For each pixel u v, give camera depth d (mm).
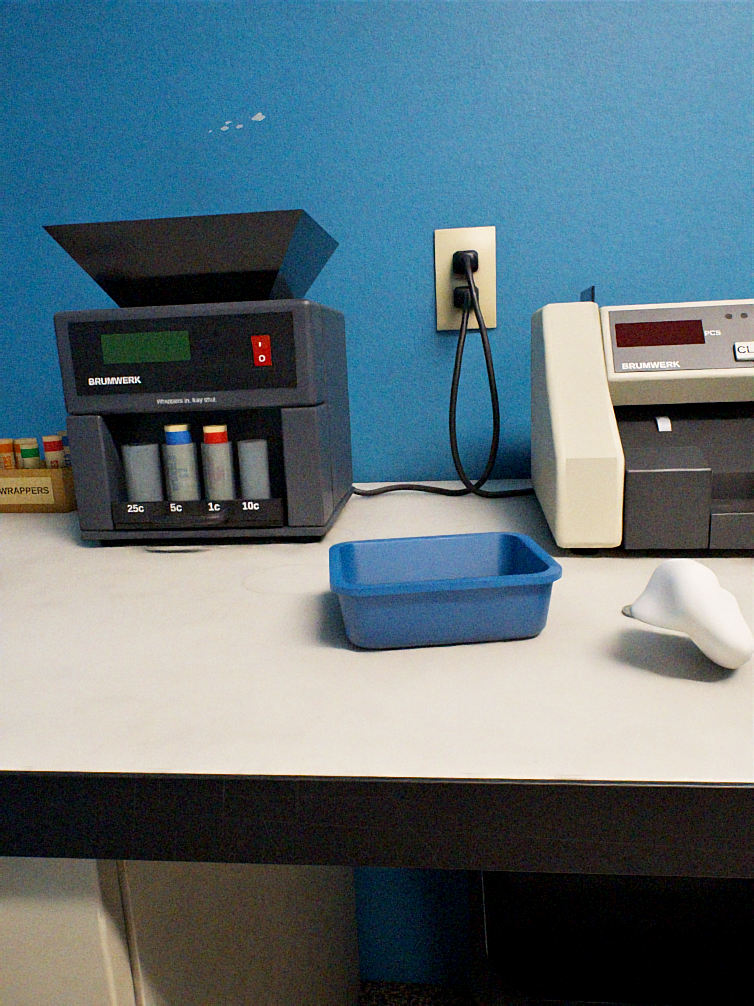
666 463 515
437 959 1036
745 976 817
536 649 377
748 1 747
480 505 731
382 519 689
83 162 845
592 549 542
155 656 390
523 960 846
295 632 415
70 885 306
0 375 910
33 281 881
